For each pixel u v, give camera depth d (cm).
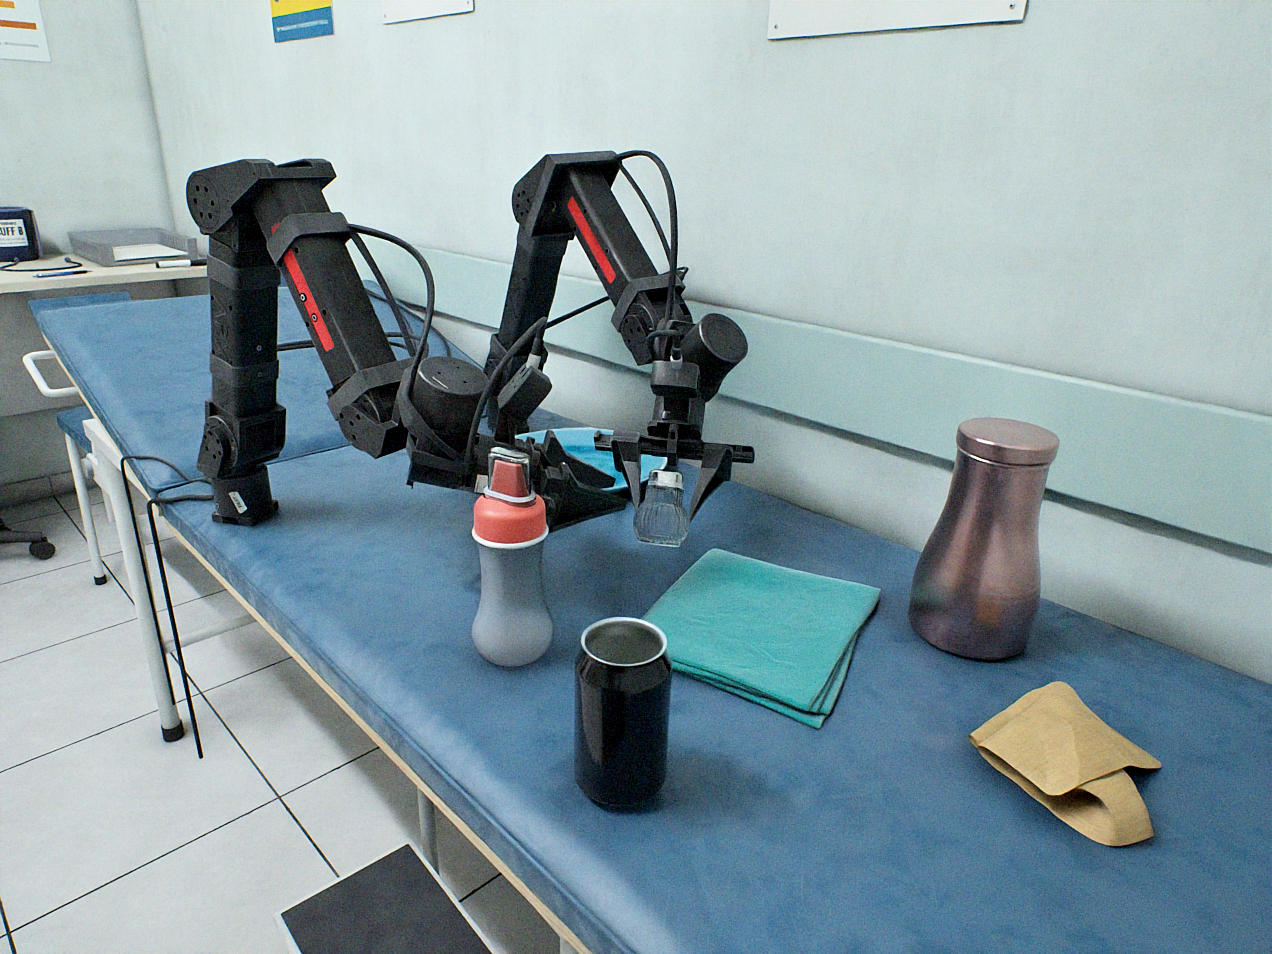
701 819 55.6
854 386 98.1
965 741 63.5
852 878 51.4
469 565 87.6
